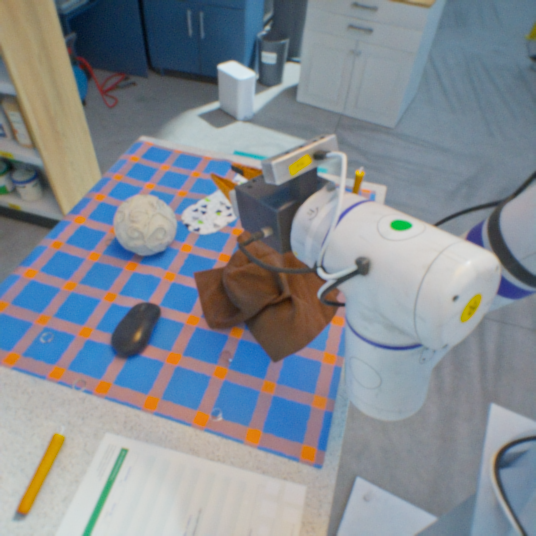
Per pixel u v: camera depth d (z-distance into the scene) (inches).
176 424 25.31
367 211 16.72
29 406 25.68
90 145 84.44
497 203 19.47
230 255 34.71
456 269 13.67
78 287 31.87
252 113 120.65
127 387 26.71
